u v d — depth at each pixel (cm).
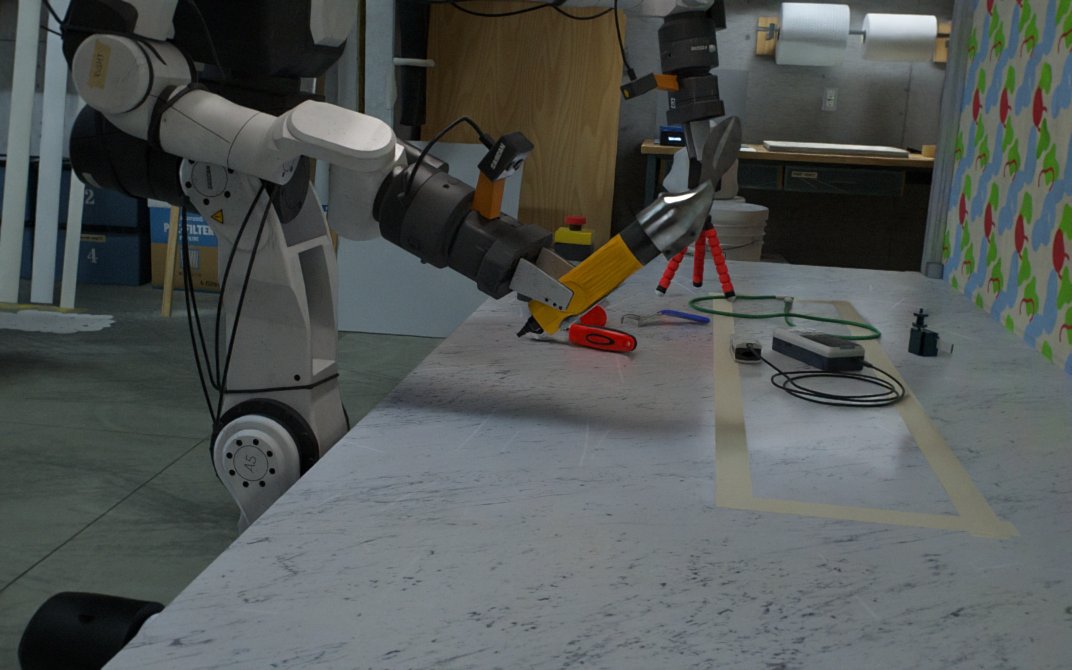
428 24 567.4
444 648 62.8
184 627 63.9
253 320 136.5
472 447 97.9
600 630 65.7
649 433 104.1
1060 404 120.9
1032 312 150.7
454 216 106.8
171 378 401.8
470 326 146.8
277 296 133.3
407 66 487.8
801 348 134.6
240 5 122.7
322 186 539.0
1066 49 145.0
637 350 137.4
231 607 66.5
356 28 507.2
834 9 512.7
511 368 125.9
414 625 65.3
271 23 123.2
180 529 269.5
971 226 186.9
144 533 266.3
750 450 100.4
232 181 129.5
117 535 264.4
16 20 596.4
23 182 517.3
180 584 240.6
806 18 511.6
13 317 487.0
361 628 64.7
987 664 63.7
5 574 241.7
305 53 127.4
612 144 536.5
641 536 79.9
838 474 95.0
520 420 106.4
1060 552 80.4
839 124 550.7
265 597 68.0
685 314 153.4
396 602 68.1
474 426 103.9
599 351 136.0
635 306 165.5
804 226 563.6
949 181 203.7
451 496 86.0
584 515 83.4
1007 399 122.0
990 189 176.8
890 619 68.8
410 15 479.0
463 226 104.9
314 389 138.7
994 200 173.9
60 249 569.0
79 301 527.0
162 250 560.0
